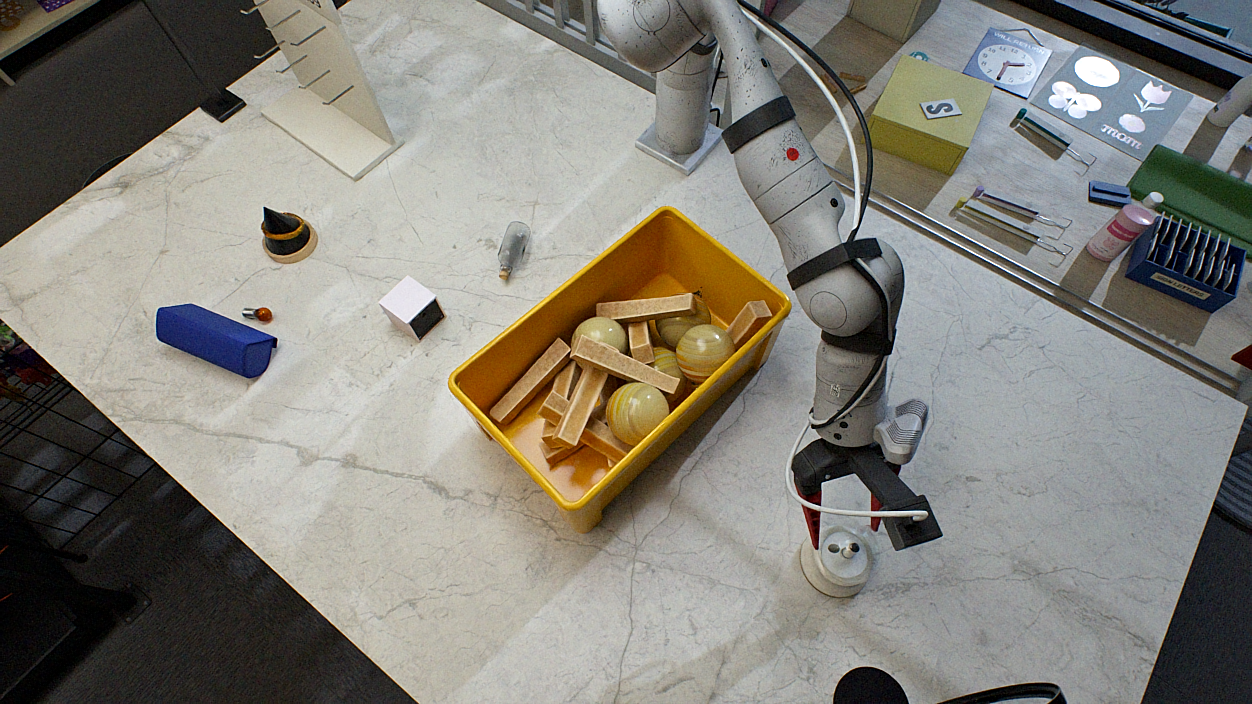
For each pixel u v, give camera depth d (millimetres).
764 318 900
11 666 1484
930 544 907
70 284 1089
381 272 1100
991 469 953
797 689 829
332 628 1660
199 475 948
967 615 867
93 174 1783
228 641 1647
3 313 1065
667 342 1001
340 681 1608
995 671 838
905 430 673
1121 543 908
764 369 1023
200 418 986
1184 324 1527
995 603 874
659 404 858
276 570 891
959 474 950
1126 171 1727
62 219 1147
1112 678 835
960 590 881
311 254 1116
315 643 1645
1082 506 930
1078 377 1018
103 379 1014
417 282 1018
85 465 1844
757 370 1022
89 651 1636
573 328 996
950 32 1960
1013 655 846
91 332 1050
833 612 868
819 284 595
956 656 846
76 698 1591
